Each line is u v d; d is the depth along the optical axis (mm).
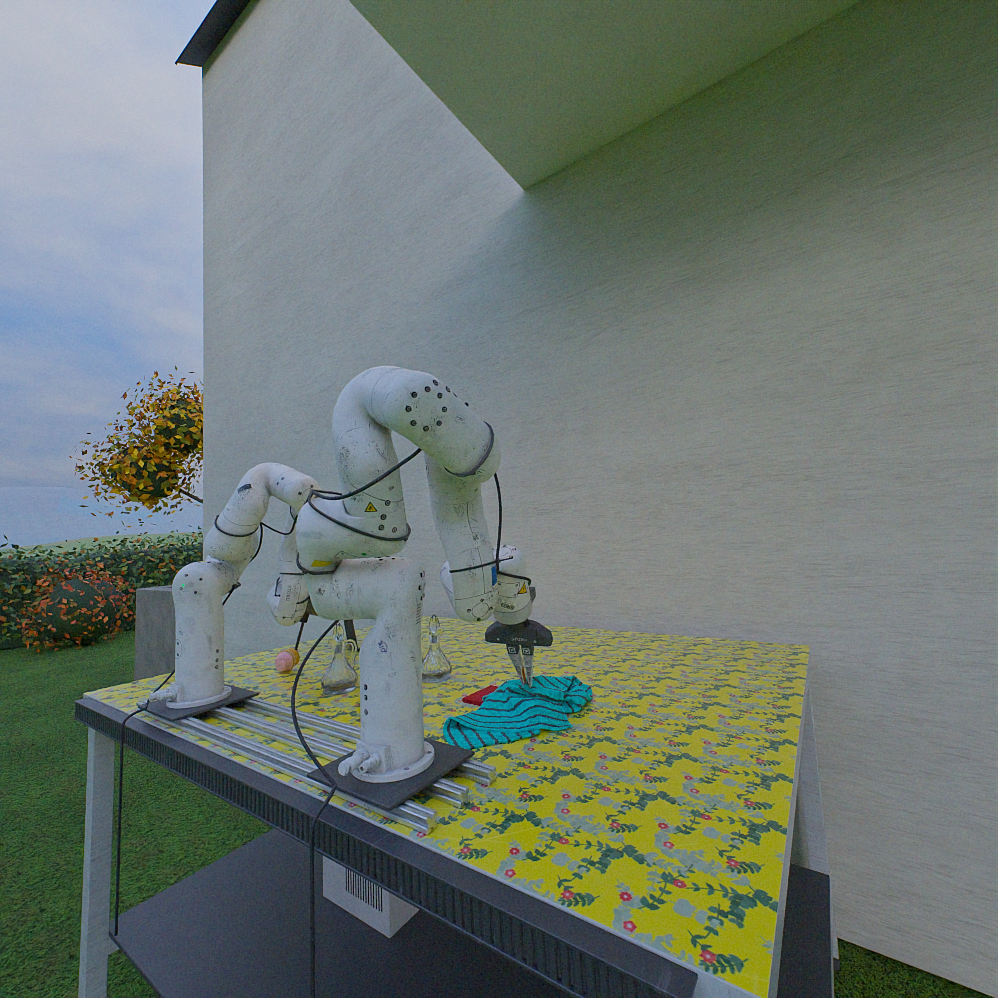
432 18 1433
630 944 423
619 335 1851
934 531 1301
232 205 3799
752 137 1605
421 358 2487
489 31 1476
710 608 1621
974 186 1285
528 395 2087
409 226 2580
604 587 1846
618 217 1873
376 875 576
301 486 1132
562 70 1608
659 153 1788
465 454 630
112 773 1273
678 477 1699
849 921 1377
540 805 638
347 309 2875
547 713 910
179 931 1231
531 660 931
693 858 523
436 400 583
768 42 1555
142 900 1692
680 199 1735
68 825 2191
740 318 1602
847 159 1449
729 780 680
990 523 1240
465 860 537
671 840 555
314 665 1446
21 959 1478
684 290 1714
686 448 1687
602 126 1834
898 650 1335
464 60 1560
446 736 866
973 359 1271
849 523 1409
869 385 1395
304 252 3172
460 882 507
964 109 1304
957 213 1302
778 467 1520
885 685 1348
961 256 1293
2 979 1414
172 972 1114
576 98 1712
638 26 1484
